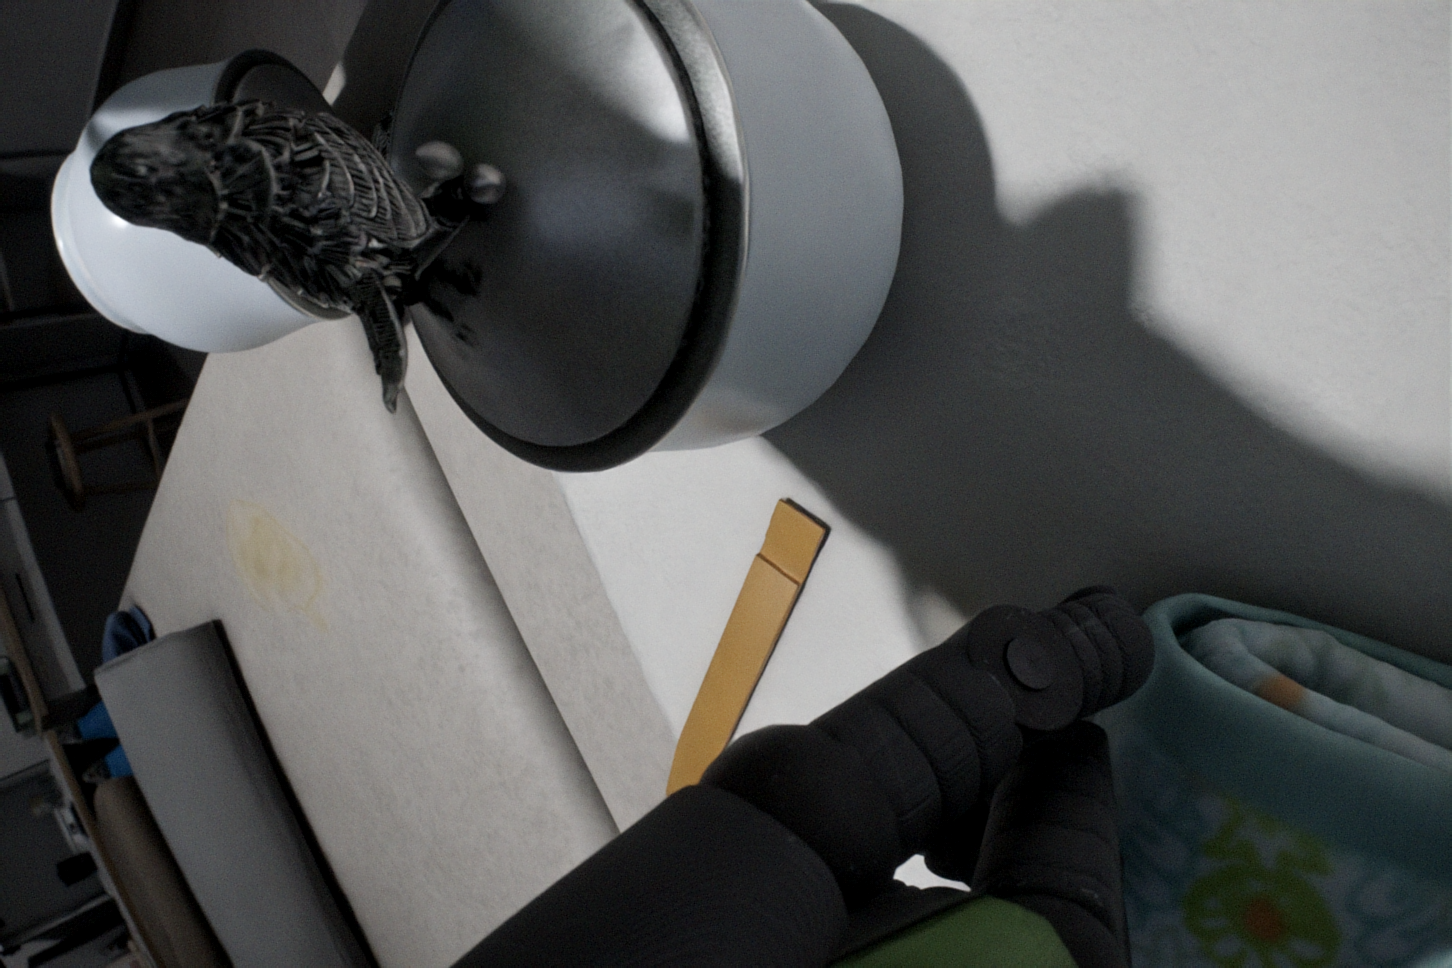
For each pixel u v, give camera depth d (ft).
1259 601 0.458
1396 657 0.401
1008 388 0.521
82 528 7.636
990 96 0.479
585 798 1.068
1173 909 0.383
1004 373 0.520
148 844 2.416
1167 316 0.452
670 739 0.840
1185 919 0.380
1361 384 0.398
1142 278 0.455
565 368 0.390
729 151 0.329
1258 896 0.348
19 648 5.572
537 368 0.397
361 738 1.385
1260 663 0.370
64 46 6.733
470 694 1.091
